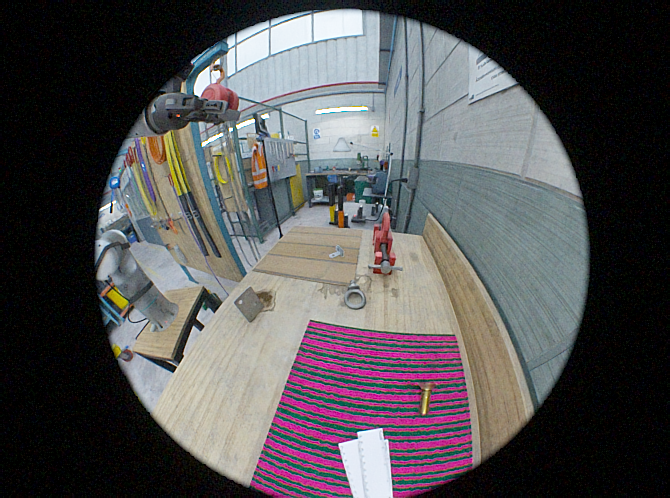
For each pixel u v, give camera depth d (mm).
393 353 229
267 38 1367
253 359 218
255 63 1856
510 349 117
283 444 111
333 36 1428
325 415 152
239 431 114
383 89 2184
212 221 700
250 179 1845
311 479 73
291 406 159
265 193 2487
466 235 296
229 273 987
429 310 299
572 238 55
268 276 402
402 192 1095
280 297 342
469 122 217
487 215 219
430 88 360
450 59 172
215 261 943
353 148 3225
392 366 210
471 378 167
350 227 870
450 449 85
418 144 598
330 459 99
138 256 2228
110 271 138
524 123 84
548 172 74
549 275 87
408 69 554
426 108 452
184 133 383
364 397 173
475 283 228
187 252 1002
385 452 101
